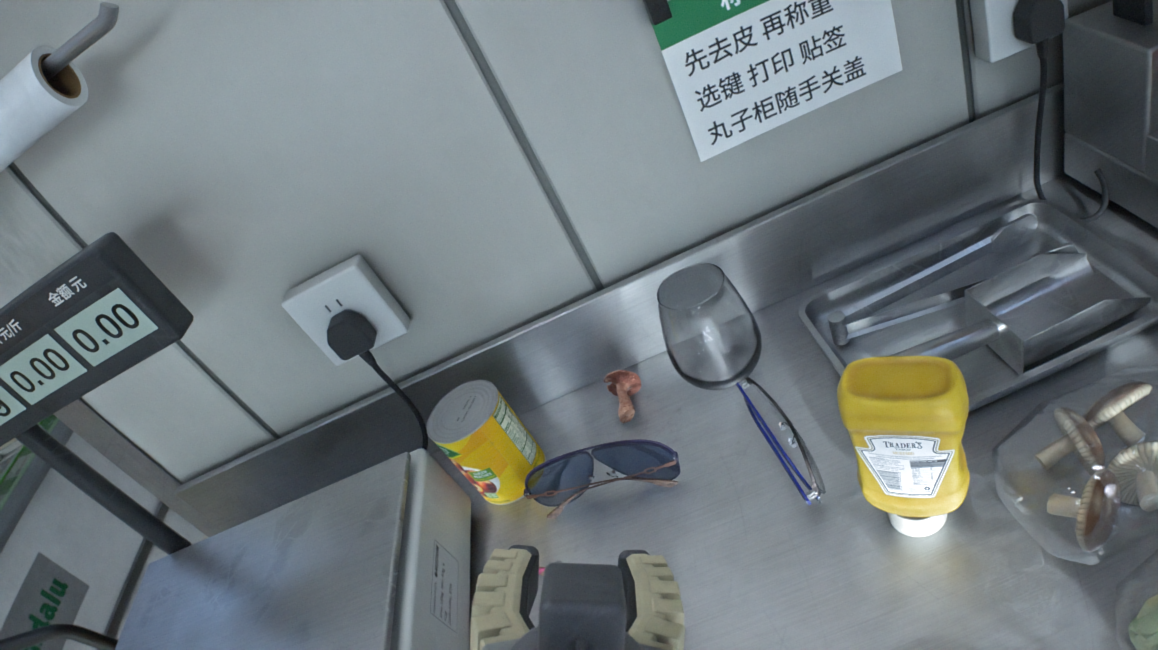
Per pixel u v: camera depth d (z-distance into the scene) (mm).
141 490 1738
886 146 603
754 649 423
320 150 531
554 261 627
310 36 477
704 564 486
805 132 584
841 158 604
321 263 593
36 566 1341
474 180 567
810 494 464
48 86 365
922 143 606
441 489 571
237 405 678
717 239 618
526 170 569
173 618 517
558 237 612
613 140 564
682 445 581
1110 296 489
